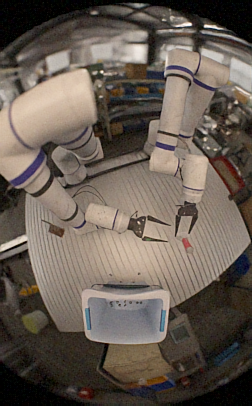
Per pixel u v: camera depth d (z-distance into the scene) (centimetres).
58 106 11.3
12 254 121.9
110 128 202.1
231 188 95.0
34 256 66.0
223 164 107.1
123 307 54.8
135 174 90.5
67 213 40.7
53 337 81.8
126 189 86.7
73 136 22.3
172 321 49.8
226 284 115.2
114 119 175.2
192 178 40.2
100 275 64.5
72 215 43.6
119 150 212.0
